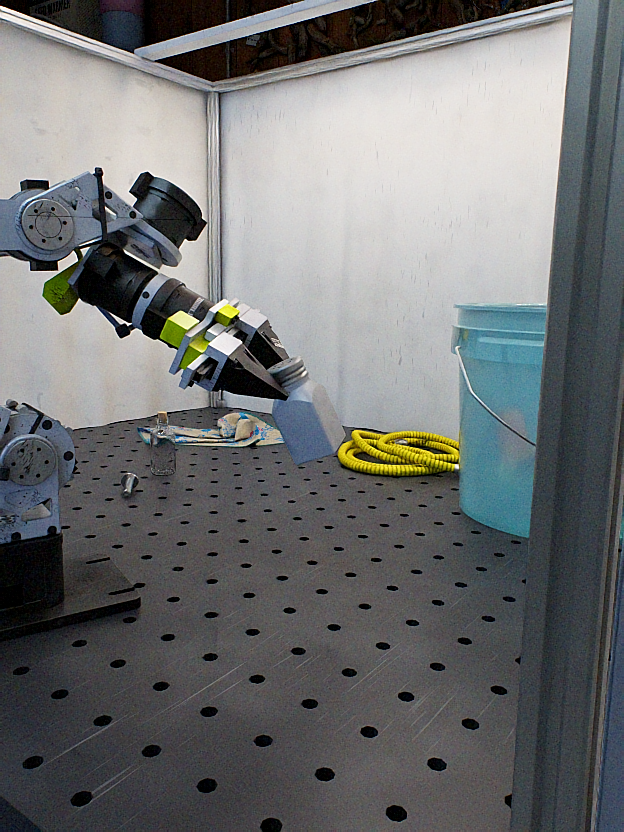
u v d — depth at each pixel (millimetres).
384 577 724
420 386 1393
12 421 592
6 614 604
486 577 729
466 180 1274
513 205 1235
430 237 1339
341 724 481
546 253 1210
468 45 1244
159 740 462
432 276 1346
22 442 590
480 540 836
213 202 1628
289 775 431
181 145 1572
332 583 707
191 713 491
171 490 1016
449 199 1302
